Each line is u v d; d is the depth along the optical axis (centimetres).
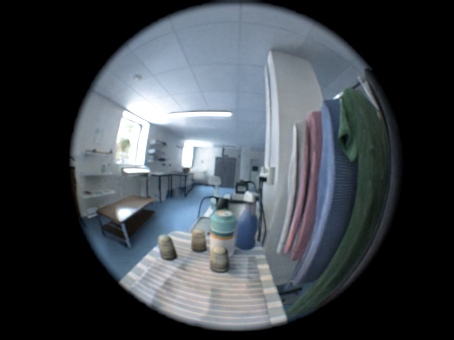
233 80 132.8
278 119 69.5
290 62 70.8
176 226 182.6
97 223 75.1
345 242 14.6
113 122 140.0
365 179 14.6
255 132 366.2
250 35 56.3
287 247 32.2
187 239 36.6
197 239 30.6
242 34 55.8
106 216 70.8
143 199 172.7
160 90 139.7
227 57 89.5
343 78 69.5
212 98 182.8
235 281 19.1
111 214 80.1
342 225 23.6
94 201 93.6
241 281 19.2
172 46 60.4
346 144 17.4
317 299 13.4
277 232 67.5
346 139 18.0
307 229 32.0
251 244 34.5
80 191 58.0
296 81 70.2
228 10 25.8
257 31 50.1
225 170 665.3
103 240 56.2
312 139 33.6
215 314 7.8
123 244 76.6
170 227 173.2
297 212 32.6
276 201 68.0
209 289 15.4
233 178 668.7
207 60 92.9
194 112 230.7
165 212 231.9
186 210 272.1
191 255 27.6
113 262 38.4
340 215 23.6
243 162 607.6
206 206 326.8
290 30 39.6
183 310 7.0
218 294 14.2
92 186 93.8
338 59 47.1
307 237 32.3
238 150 730.7
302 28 31.9
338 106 23.5
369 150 14.7
